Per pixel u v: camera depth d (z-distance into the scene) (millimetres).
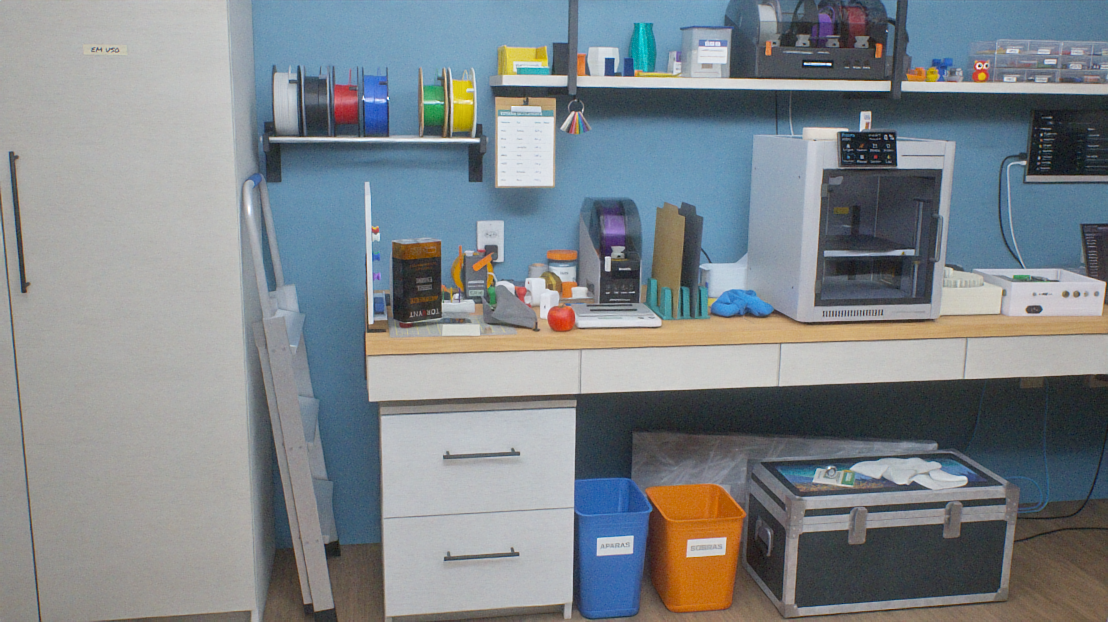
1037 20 3244
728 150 3154
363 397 3110
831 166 2560
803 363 2634
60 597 2516
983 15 3210
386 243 3030
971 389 3466
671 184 3144
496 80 2831
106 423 2452
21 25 2251
